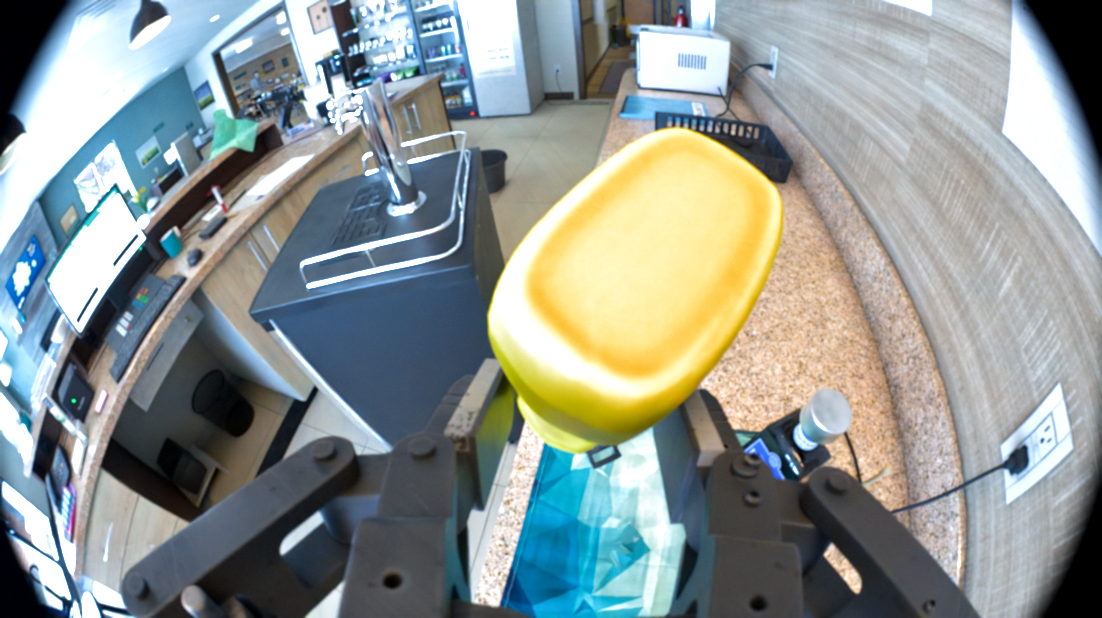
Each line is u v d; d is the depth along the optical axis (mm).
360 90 626
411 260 734
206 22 2300
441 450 64
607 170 68
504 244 2189
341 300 720
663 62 1206
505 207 2465
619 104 1186
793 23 667
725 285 61
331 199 1004
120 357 623
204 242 997
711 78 1199
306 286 729
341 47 3417
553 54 3624
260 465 1259
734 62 1385
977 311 227
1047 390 85
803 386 431
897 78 320
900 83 316
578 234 63
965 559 141
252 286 1136
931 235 322
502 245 2185
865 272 494
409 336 837
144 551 529
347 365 891
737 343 490
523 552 348
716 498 52
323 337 802
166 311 755
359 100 645
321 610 954
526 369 60
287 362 1349
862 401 398
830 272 561
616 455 408
